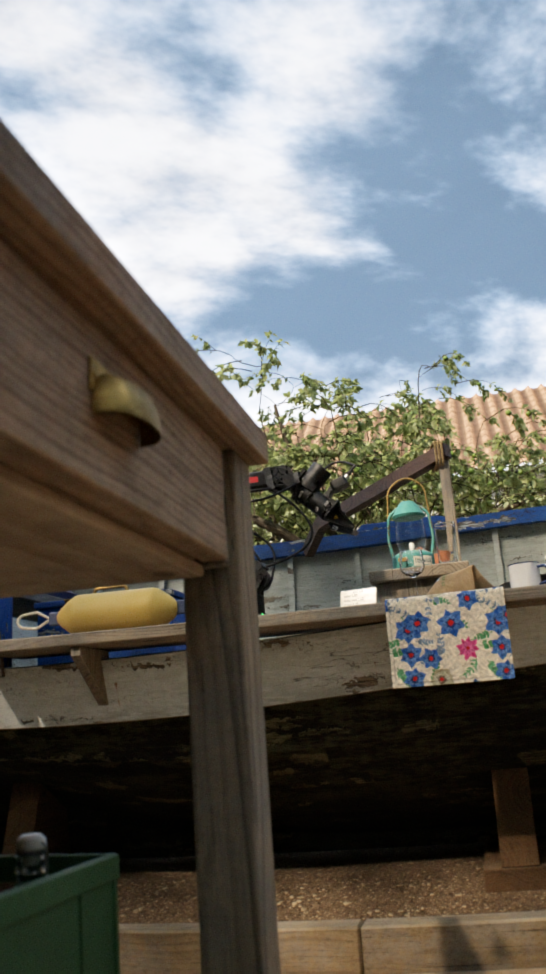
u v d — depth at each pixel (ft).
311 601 12.539
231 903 2.450
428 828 8.829
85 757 8.136
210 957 2.423
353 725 7.537
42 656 8.165
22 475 1.639
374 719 7.492
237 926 2.429
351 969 6.168
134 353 2.065
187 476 2.367
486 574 12.074
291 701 7.476
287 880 7.963
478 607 6.678
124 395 1.822
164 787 8.313
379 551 12.571
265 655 7.477
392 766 7.775
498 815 7.459
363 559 12.601
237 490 2.805
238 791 2.532
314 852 9.410
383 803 8.238
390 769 7.797
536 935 5.945
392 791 8.095
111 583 2.666
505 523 12.094
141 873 8.837
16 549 2.106
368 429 35.955
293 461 32.819
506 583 8.062
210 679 2.641
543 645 7.059
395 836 8.913
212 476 2.603
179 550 2.466
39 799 8.612
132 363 2.066
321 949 6.253
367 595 7.404
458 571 7.086
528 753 7.558
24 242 1.564
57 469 1.646
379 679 7.321
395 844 8.892
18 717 8.049
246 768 2.544
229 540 2.746
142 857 9.458
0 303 1.473
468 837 8.745
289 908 7.414
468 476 30.400
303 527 40.743
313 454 32.539
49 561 2.274
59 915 2.079
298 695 7.460
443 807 8.365
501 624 6.604
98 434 1.814
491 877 7.219
